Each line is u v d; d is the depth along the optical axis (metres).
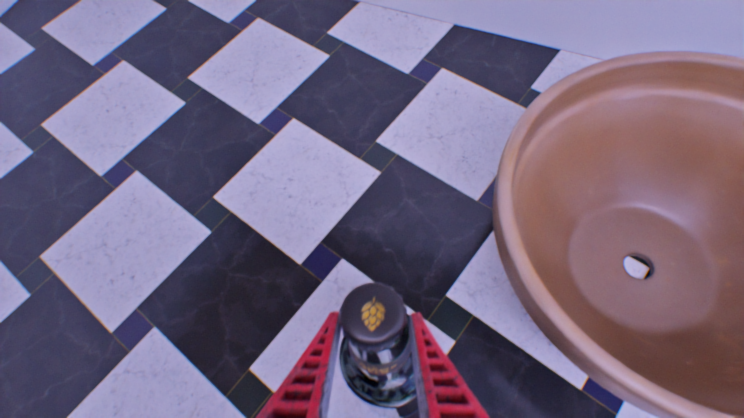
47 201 0.512
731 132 0.378
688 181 0.408
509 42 0.554
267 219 0.473
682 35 0.464
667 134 0.400
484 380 0.380
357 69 0.559
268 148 0.516
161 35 0.625
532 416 0.364
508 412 0.367
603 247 0.414
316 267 0.442
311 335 0.412
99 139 0.548
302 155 0.507
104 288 0.455
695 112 0.383
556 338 0.284
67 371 0.419
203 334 0.422
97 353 0.424
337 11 0.612
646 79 0.377
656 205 0.422
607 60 0.364
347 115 0.527
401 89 0.537
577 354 0.273
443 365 0.161
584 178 0.418
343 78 0.554
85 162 0.533
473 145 0.490
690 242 0.408
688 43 0.468
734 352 0.338
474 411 0.134
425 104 0.523
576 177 0.415
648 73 0.371
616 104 0.389
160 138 0.539
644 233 0.416
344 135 0.514
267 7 0.630
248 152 0.516
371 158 0.495
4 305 0.457
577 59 0.531
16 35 0.655
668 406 0.247
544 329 0.294
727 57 0.352
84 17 0.660
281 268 0.445
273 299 0.431
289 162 0.504
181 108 0.558
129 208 0.497
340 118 0.526
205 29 0.622
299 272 0.442
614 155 0.415
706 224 0.404
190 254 0.463
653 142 0.406
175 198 0.497
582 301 0.384
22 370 0.424
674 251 0.405
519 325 0.398
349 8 0.612
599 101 0.385
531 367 0.381
